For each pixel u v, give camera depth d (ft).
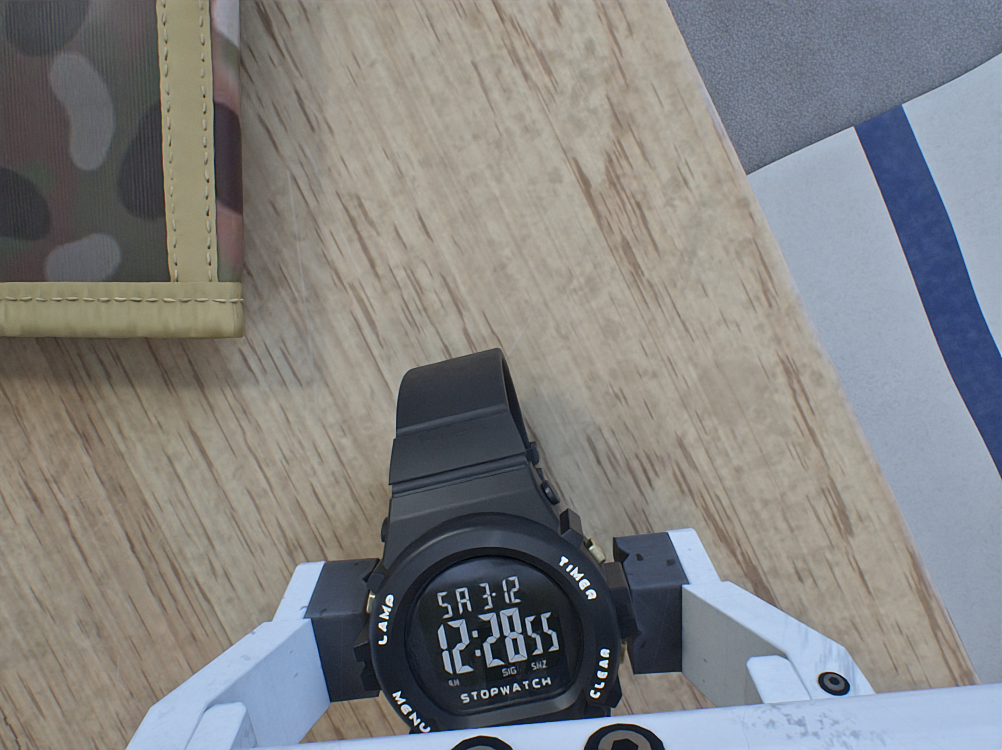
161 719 0.286
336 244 0.487
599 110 0.469
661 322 0.479
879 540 0.483
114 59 0.413
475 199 0.479
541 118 0.472
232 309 0.432
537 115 0.472
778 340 0.475
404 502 0.324
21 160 0.421
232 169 0.426
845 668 0.278
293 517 0.506
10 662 0.528
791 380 0.477
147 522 0.513
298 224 0.487
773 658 0.287
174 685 0.522
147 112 0.415
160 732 0.279
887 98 2.750
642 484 0.489
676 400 0.483
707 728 0.230
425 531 0.317
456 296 0.485
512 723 0.313
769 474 0.483
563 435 0.489
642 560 0.365
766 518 0.486
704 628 0.335
